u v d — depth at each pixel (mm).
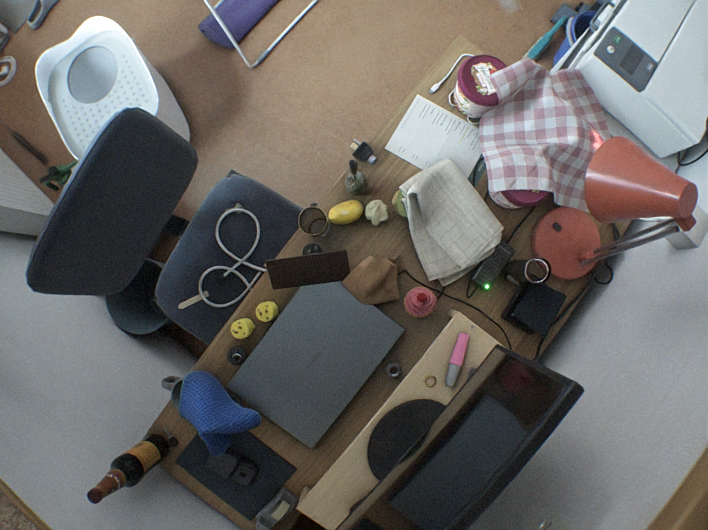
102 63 1489
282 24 1704
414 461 662
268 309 872
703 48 785
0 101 1696
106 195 776
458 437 592
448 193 899
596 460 586
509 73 805
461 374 835
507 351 666
